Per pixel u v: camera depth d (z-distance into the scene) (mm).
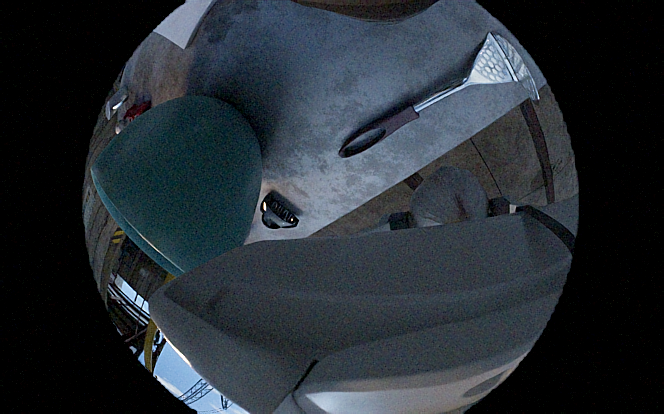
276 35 194
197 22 160
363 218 1801
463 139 235
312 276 57
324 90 243
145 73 239
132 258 5033
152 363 1056
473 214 86
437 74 187
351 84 229
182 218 155
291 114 282
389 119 234
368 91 230
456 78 181
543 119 640
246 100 277
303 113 276
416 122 242
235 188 227
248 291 61
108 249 952
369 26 167
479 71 151
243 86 260
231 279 66
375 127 247
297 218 462
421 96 214
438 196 94
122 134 130
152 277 5597
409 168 298
